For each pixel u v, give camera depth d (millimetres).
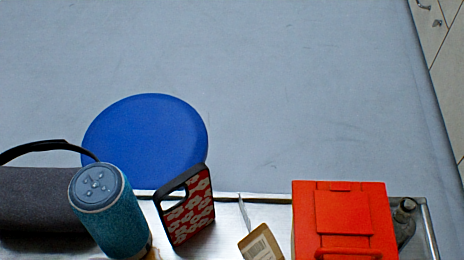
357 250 473
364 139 1714
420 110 1781
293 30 2093
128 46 2089
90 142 1136
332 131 1744
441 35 1676
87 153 690
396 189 1582
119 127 1157
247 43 2058
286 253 652
